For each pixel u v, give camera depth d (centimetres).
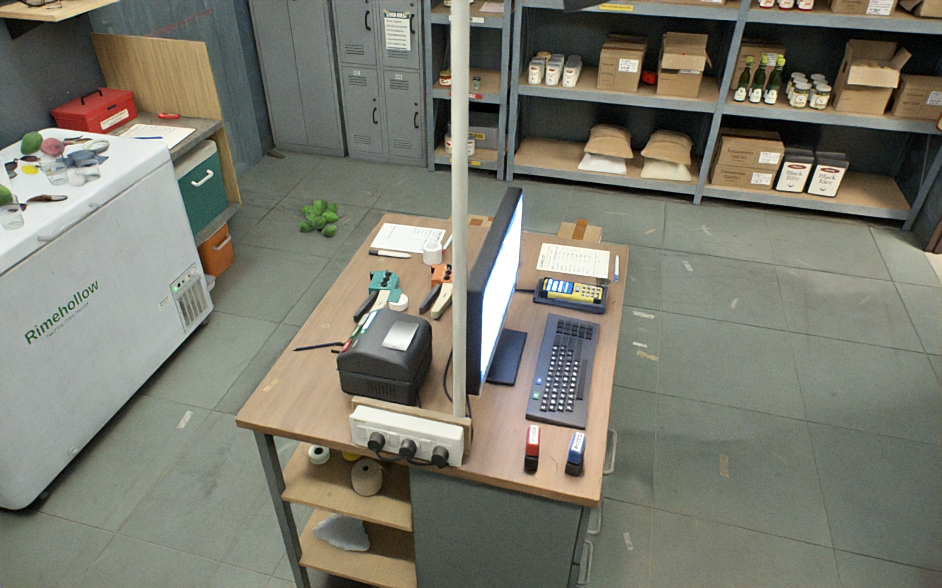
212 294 314.7
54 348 211.5
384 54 388.2
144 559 203.2
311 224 359.0
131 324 244.8
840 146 392.6
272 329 293.6
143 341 252.9
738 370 273.1
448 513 148.0
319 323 174.1
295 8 386.3
